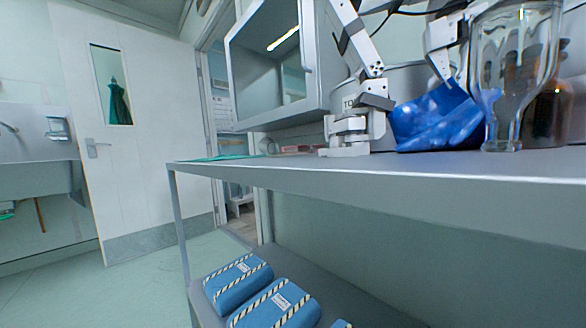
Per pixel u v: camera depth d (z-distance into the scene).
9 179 1.134
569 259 0.379
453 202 0.090
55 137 1.497
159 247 1.665
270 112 0.724
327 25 0.291
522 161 0.110
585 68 0.187
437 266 0.553
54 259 1.590
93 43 1.327
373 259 0.706
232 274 0.801
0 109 1.371
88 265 1.495
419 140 0.240
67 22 1.243
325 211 0.853
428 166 0.117
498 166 0.099
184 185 1.778
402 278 0.635
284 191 0.190
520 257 0.428
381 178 0.114
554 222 0.069
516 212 0.075
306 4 0.529
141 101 1.528
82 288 1.224
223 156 0.674
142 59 1.518
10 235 1.432
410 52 0.530
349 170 0.131
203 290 0.780
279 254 1.045
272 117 0.719
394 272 0.653
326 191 0.148
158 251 1.642
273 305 0.626
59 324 0.958
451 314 0.544
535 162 0.103
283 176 0.187
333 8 0.248
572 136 0.198
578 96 0.191
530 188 0.072
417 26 0.510
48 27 1.513
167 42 1.628
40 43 1.489
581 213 0.064
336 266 0.849
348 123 0.271
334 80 0.605
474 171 0.089
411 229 0.592
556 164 0.092
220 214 2.100
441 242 0.538
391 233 0.642
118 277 1.313
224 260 1.432
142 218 1.572
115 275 1.339
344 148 0.263
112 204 1.440
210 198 1.954
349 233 0.771
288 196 1.042
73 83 1.275
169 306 1.025
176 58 1.680
